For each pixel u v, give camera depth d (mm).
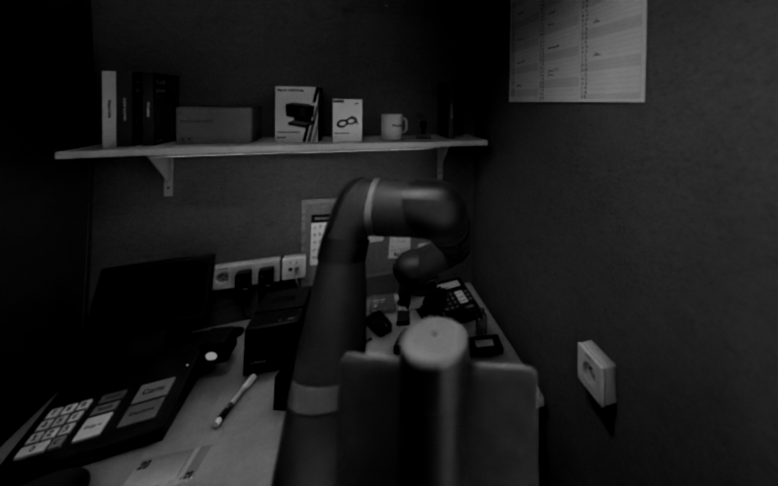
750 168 494
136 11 1190
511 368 436
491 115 1393
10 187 886
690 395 585
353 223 590
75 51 1058
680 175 595
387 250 1457
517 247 1169
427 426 382
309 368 525
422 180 628
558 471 945
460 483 403
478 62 1538
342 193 621
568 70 898
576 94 866
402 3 1466
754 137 490
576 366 865
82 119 1082
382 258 1451
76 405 907
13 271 904
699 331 566
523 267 1127
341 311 553
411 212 584
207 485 775
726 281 526
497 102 1338
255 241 1314
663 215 627
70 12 1044
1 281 879
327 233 591
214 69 1260
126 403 916
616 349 737
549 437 983
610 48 754
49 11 981
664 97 627
